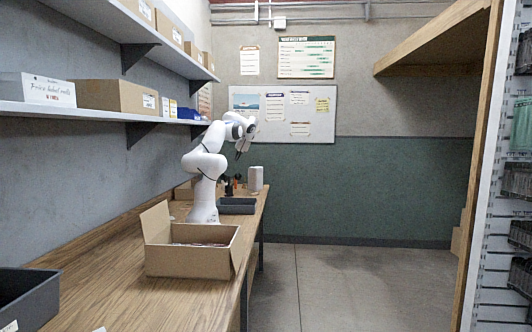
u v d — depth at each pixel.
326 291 2.242
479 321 1.283
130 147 1.377
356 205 3.058
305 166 3.032
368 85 2.851
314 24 2.797
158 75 1.687
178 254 0.893
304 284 2.340
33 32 0.851
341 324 1.862
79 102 0.961
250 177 2.240
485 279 1.249
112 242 1.192
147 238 0.921
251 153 3.053
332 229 3.121
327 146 2.980
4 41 0.764
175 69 1.843
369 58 2.809
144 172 1.542
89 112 0.786
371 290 2.262
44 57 0.891
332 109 2.906
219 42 2.893
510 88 1.104
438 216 3.009
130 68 1.383
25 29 0.824
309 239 3.154
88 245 1.101
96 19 1.008
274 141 3.005
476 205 1.301
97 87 0.949
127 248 1.134
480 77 2.760
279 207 3.127
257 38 2.859
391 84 2.832
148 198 1.594
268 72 2.904
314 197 3.079
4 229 0.774
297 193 3.086
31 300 0.644
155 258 0.899
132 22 1.033
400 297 2.171
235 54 2.900
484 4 1.243
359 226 3.093
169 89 1.850
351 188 3.032
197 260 0.889
